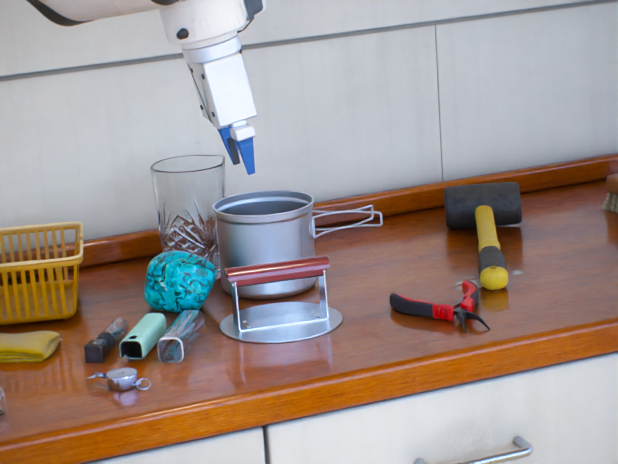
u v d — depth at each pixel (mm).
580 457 1924
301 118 2316
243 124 1853
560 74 2449
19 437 1668
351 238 2281
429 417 1840
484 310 1948
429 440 1846
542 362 1864
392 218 2366
